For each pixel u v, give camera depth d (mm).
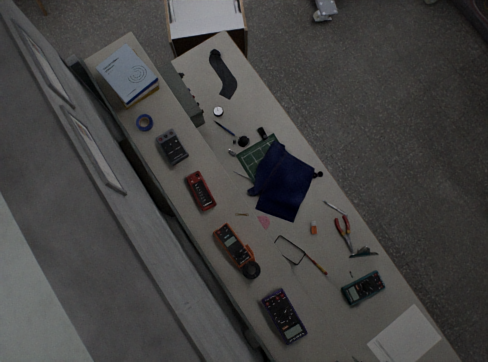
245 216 1628
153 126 1703
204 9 2569
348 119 3027
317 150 2985
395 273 1986
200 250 1576
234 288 1576
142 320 762
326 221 2039
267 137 2113
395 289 1972
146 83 1660
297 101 3058
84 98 1582
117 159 1438
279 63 3118
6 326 904
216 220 1627
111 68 1675
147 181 1721
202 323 1043
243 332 1772
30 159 824
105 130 1608
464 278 2797
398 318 1944
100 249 788
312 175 2064
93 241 791
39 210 803
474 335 2721
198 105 2118
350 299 1925
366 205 2905
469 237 2851
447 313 2753
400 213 2890
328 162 2967
